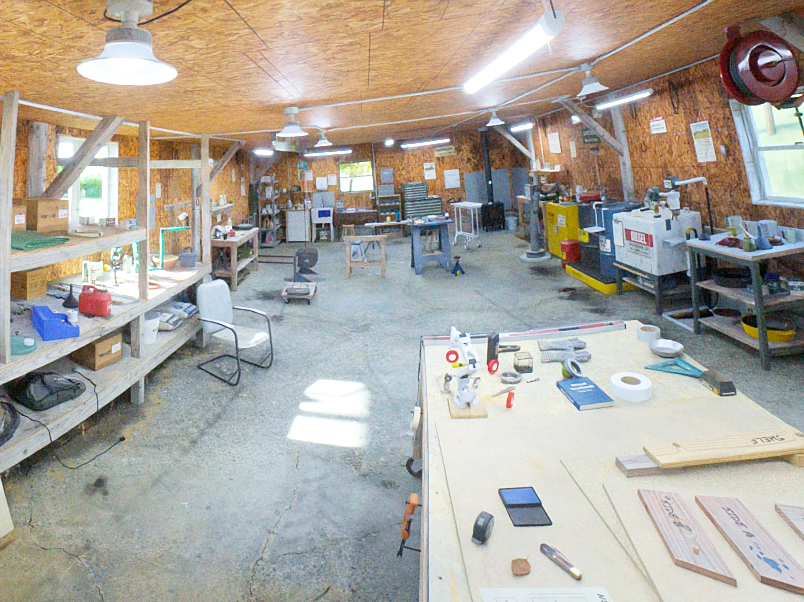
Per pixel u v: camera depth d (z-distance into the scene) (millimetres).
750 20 961
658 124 2586
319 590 768
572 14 1031
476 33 1240
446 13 1063
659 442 416
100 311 2503
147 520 1308
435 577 374
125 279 3512
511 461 625
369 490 1310
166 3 1032
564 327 1232
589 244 3198
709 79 1848
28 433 1632
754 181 1320
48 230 2767
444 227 5418
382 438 1749
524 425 750
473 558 381
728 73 1048
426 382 1261
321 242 8958
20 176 3357
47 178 3641
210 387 2836
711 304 1449
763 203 1194
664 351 723
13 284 2844
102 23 1172
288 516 1248
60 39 1316
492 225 6836
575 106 3758
